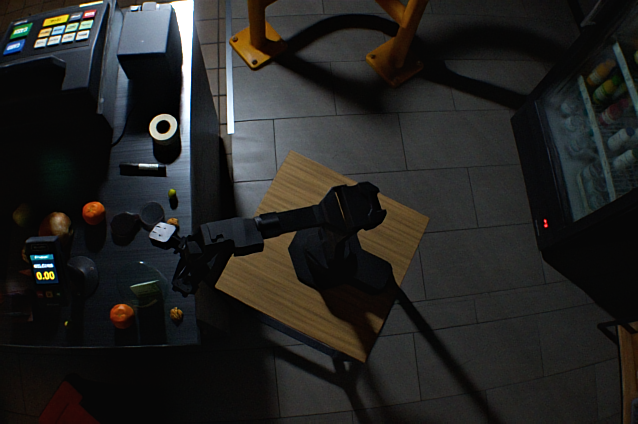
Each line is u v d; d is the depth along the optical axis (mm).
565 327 2274
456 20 2737
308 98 2507
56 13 1358
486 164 2487
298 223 1028
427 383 2152
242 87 2495
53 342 1215
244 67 2529
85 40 1285
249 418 2047
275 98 2491
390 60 2546
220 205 2185
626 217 1785
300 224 1028
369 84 2559
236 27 2598
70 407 1533
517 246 2375
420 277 2291
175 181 1377
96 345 1227
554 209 2131
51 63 1137
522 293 2308
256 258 1468
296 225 1025
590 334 2273
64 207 1326
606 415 2152
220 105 2457
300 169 1559
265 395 2083
